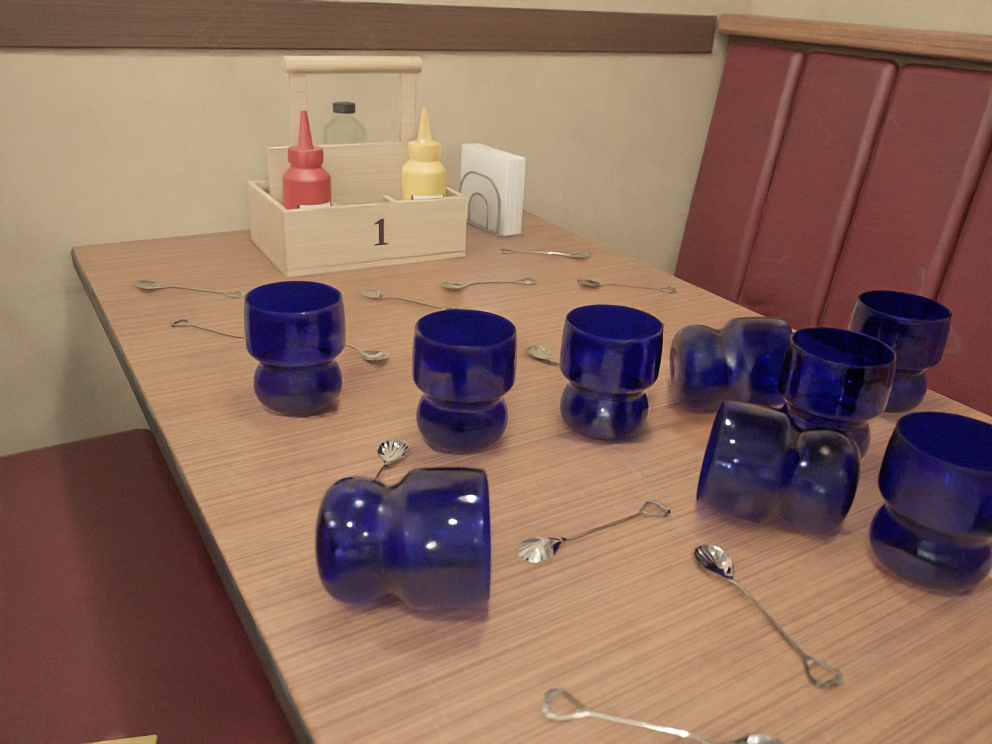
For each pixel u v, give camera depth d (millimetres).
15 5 983
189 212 1187
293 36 1162
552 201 1516
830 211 1394
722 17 1535
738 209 1555
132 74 1082
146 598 908
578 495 641
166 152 1140
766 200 1507
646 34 1473
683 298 1062
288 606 513
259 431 703
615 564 567
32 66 1022
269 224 1084
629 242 1655
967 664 499
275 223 1057
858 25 1315
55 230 1105
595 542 588
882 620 530
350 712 442
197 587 929
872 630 521
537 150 1456
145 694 790
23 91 1027
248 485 629
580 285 1086
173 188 1163
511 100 1391
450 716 443
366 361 840
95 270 1039
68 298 1147
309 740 431
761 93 1494
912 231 1278
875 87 1312
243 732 757
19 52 1009
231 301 969
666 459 697
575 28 1393
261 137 1199
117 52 1064
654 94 1544
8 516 1027
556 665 481
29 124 1044
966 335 1220
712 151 1598
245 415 727
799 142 1435
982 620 535
